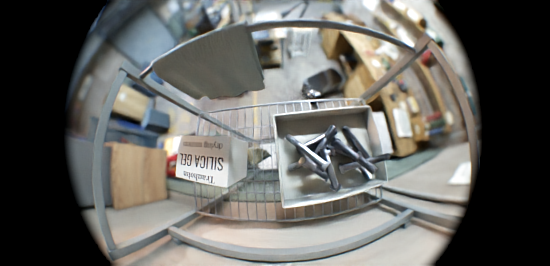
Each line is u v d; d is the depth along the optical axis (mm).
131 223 120
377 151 252
